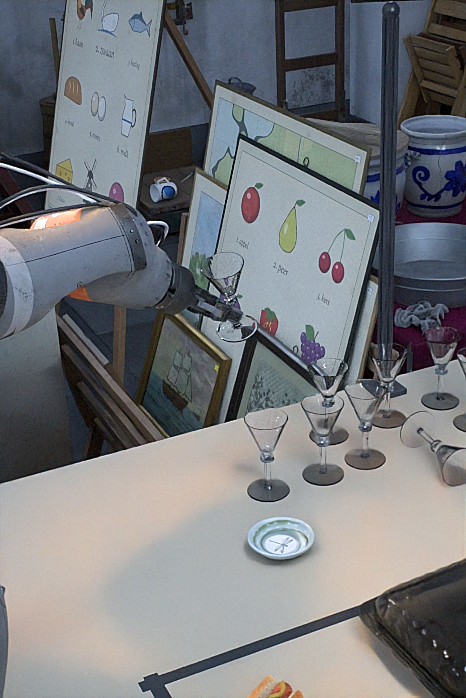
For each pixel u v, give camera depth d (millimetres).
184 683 1383
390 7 1714
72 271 1437
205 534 1658
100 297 1553
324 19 5693
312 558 1596
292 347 2380
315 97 5845
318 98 5855
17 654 1443
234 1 5442
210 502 1732
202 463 1834
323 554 1603
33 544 1655
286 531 1640
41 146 5299
